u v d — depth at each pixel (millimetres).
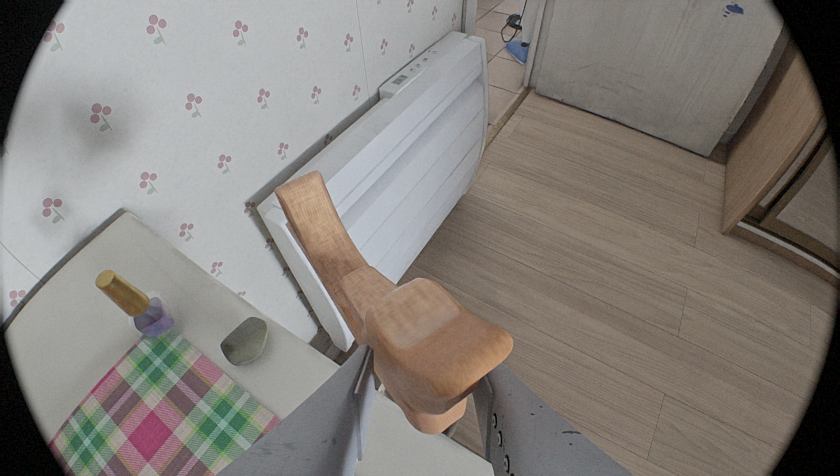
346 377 97
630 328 1046
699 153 1493
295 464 63
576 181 1411
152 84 336
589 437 875
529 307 1096
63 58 253
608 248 1219
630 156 1498
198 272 307
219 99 410
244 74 424
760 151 1156
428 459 222
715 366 963
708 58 1232
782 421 844
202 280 302
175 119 374
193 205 441
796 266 1150
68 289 297
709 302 1085
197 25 348
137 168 359
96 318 280
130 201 366
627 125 1611
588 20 1402
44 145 269
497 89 1805
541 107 1709
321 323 833
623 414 903
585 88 1610
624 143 1549
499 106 1717
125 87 314
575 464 62
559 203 1344
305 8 455
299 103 523
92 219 336
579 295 1116
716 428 862
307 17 465
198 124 401
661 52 1322
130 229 338
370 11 563
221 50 385
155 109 350
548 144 1546
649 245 1223
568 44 1518
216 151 438
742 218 1173
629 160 1483
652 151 1518
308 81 519
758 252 1193
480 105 869
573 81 1621
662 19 1241
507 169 1457
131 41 300
